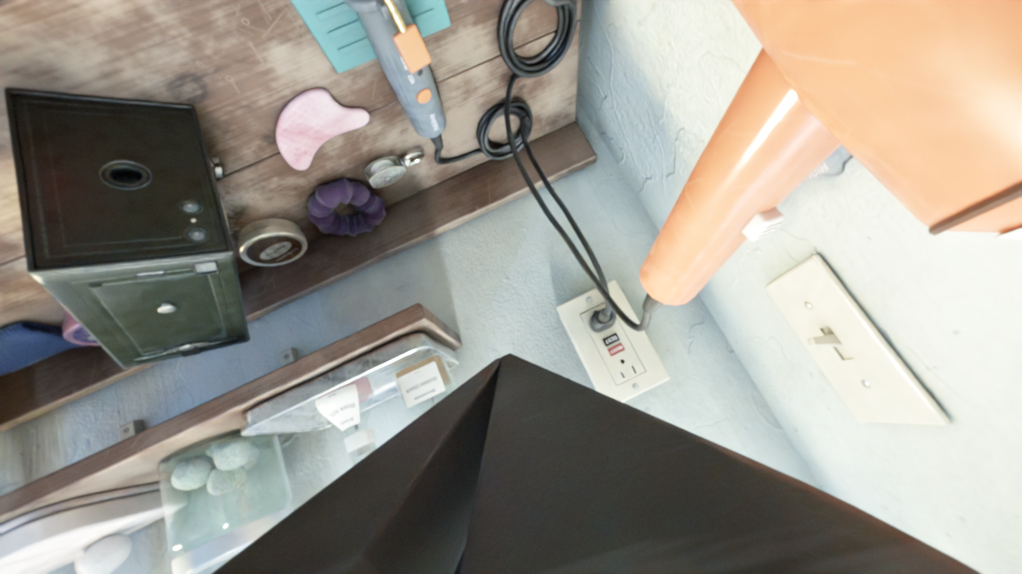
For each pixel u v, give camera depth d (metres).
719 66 0.281
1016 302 0.184
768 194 0.158
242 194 0.399
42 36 0.246
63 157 0.254
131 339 0.306
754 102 0.139
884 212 0.218
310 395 0.332
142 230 0.253
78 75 0.267
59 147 0.256
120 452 0.328
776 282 0.315
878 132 0.098
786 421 0.405
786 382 0.374
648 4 0.324
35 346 0.453
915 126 0.090
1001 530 0.243
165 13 0.257
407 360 0.404
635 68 0.381
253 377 0.479
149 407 0.479
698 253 0.195
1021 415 0.203
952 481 0.257
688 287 0.219
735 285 0.383
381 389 0.454
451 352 0.429
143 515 0.389
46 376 0.483
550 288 0.480
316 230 0.493
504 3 0.339
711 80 0.294
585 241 0.361
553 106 0.482
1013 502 0.228
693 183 0.178
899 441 0.280
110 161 0.264
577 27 0.396
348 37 0.308
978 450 0.232
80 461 0.329
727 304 0.413
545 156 0.512
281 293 0.489
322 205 0.432
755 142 0.144
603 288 0.323
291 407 0.331
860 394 0.285
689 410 0.430
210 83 0.300
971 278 0.195
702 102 0.314
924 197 0.097
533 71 0.414
